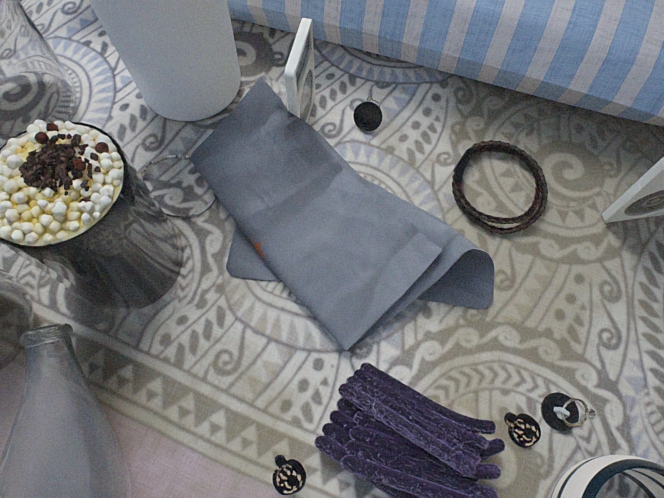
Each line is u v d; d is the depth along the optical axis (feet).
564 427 0.995
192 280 1.121
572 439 0.994
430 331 1.088
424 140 1.290
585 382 1.043
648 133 1.303
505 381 1.040
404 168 1.249
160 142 1.275
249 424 1.003
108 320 1.078
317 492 0.945
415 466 0.896
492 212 1.198
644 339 1.083
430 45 1.215
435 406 0.952
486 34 1.154
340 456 0.925
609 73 1.124
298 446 0.985
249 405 1.019
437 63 1.278
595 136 1.299
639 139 1.296
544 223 1.191
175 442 0.988
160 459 0.975
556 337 1.082
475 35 1.164
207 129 1.291
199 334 1.067
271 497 0.943
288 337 1.071
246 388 1.031
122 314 1.086
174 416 1.005
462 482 0.887
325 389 1.035
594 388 1.038
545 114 1.328
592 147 1.284
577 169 1.251
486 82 1.290
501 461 0.975
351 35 1.279
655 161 1.266
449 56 1.225
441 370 1.048
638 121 1.322
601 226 1.192
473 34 1.164
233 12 1.342
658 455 0.986
